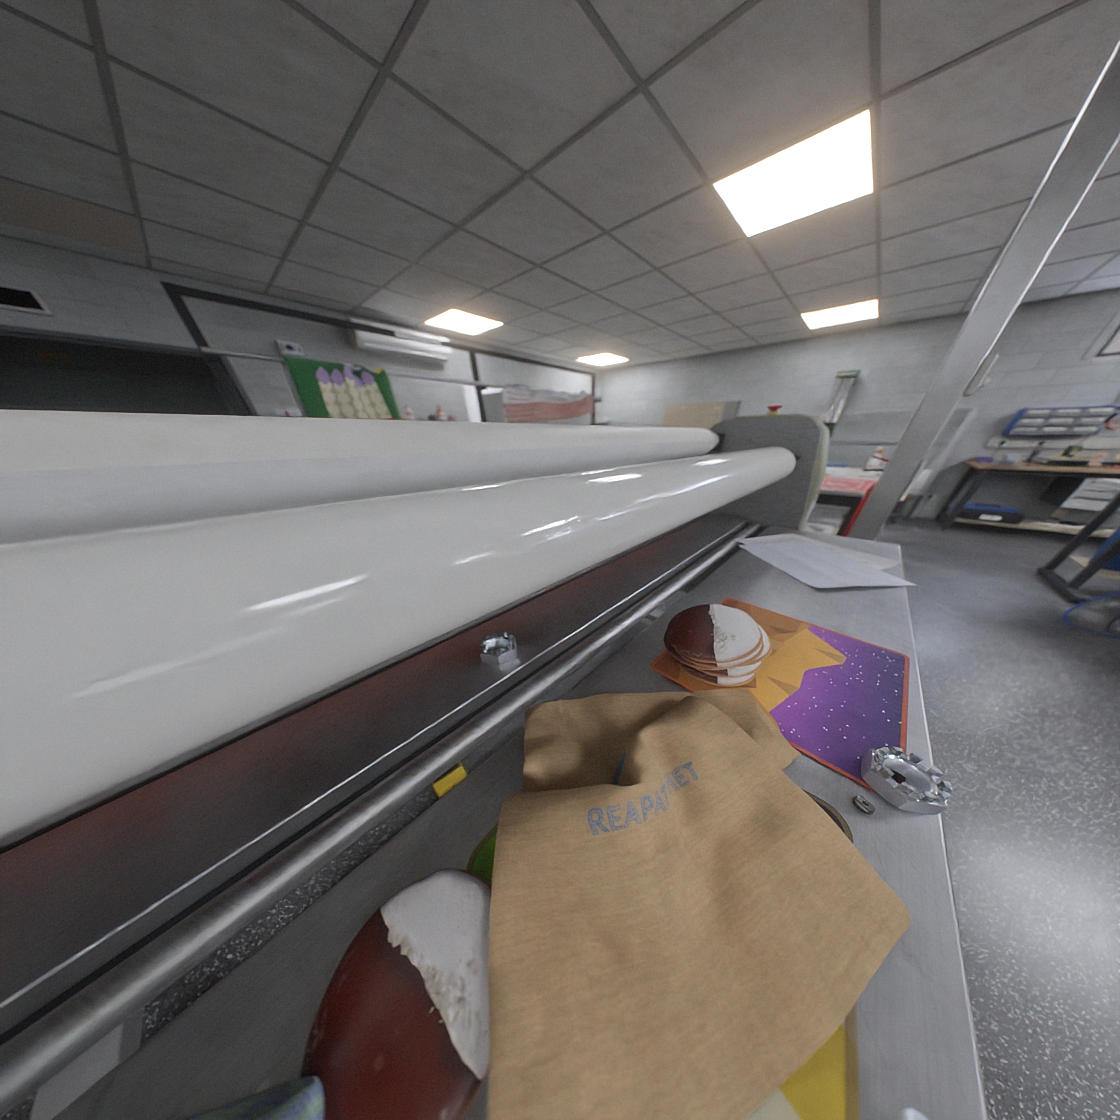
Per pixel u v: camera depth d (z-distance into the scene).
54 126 1.176
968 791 0.911
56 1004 0.299
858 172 1.394
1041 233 0.740
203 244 1.904
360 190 1.491
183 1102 0.142
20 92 1.059
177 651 0.099
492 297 2.657
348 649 0.136
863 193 1.517
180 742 0.109
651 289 2.526
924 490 3.619
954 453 3.479
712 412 4.810
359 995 0.161
